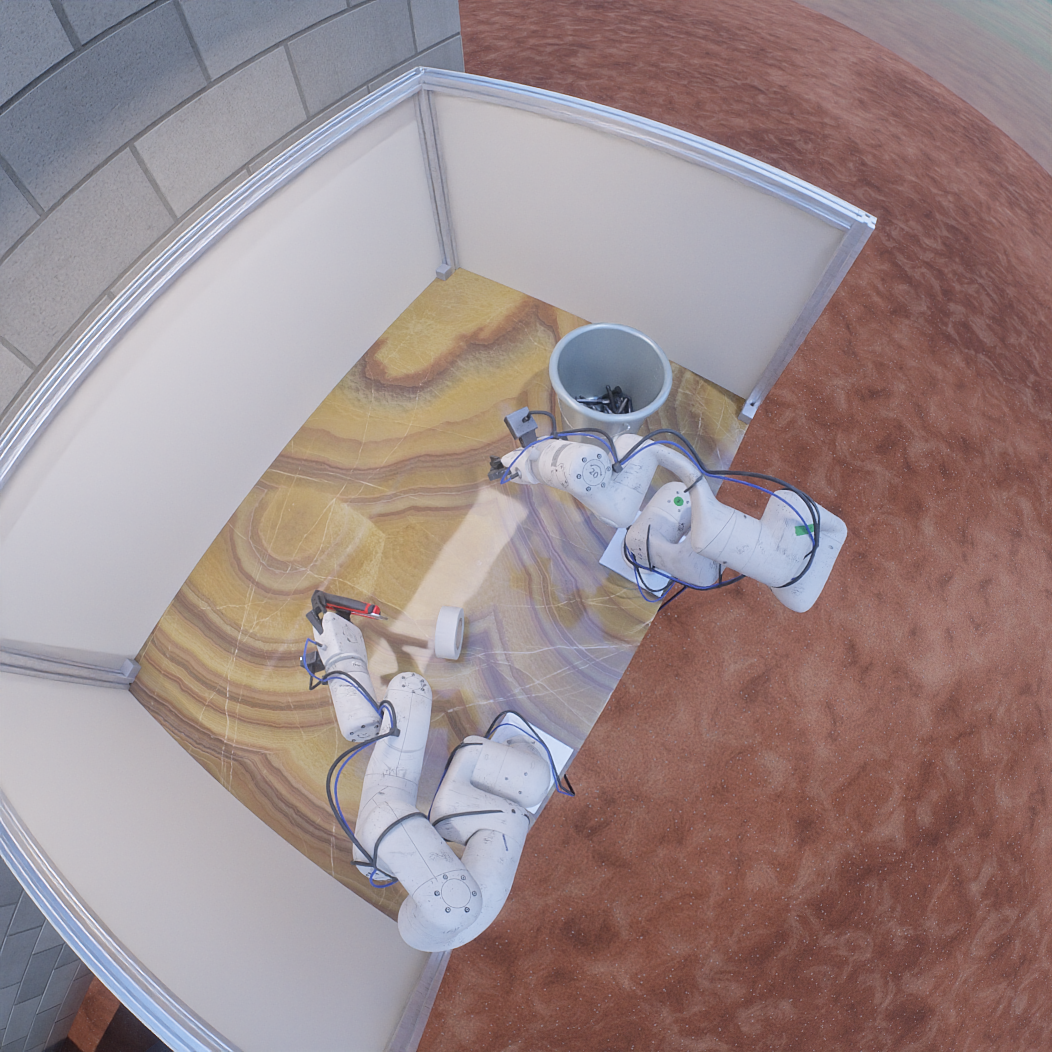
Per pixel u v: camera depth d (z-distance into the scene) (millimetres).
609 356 1285
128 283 782
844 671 2038
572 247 1304
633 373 1296
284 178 858
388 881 1005
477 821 711
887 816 1799
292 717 1135
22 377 667
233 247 890
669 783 1901
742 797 1870
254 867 843
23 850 413
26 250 562
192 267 831
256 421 1234
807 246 923
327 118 961
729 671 2055
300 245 1047
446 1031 1528
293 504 1329
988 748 1866
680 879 1760
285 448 1390
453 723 1137
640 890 1749
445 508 1321
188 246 763
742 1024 1504
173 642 1193
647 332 1438
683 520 969
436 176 1255
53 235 594
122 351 786
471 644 1201
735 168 834
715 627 2122
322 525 1307
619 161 995
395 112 1028
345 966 712
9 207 494
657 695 2028
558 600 1237
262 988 540
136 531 1021
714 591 2178
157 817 768
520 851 702
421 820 606
